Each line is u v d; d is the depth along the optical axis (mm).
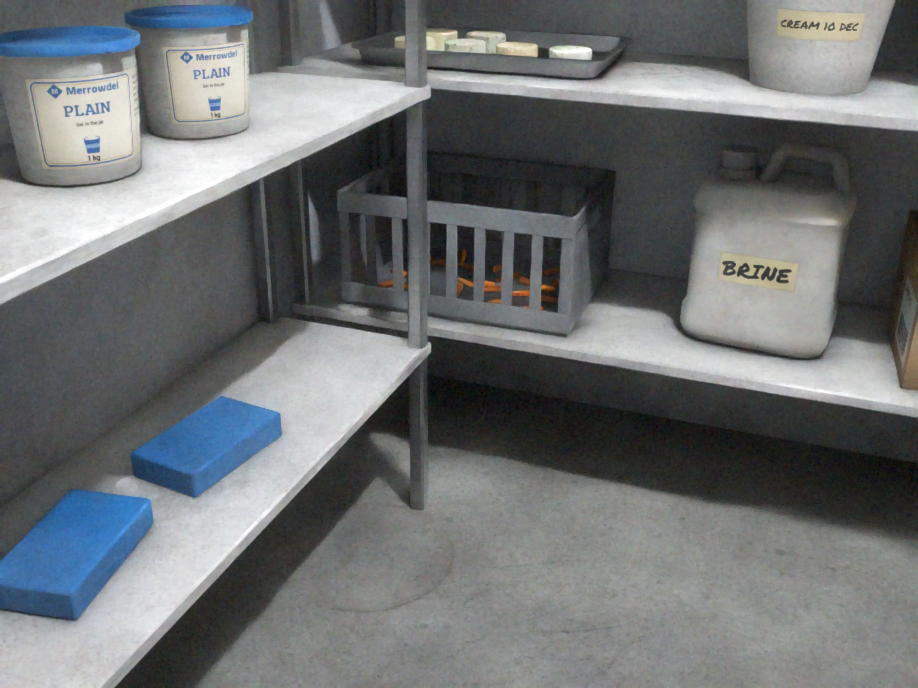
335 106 1250
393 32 1657
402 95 1318
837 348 1556
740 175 1504
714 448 1856
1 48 855
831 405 1830
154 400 1377
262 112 1214
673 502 1693
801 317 1481
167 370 1428
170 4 1301
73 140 893
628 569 1526
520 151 1852
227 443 1206
